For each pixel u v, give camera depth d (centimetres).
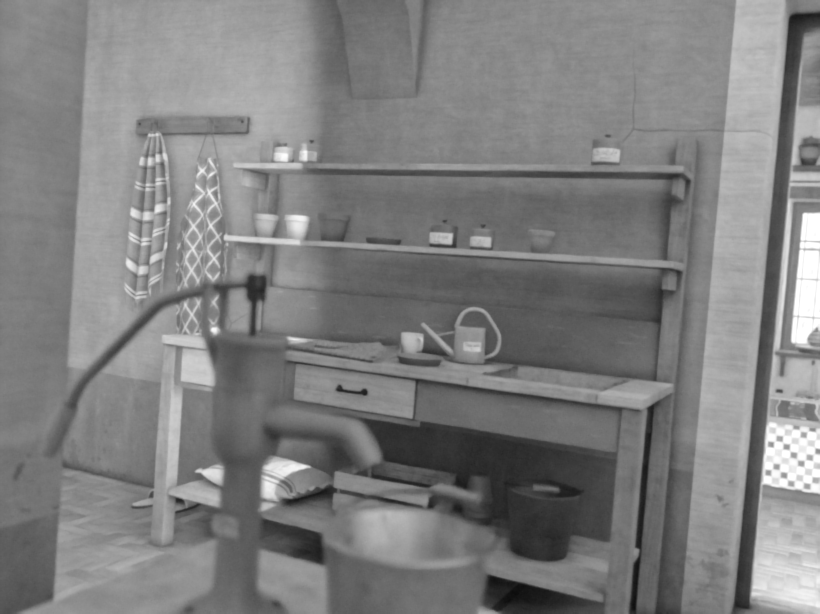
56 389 181.6
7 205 166.9
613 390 242.4
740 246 269.6
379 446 331.1
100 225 401.1
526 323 297.2
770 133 265.9
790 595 307.5
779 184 286.0
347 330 331.3
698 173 275.5
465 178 313.7
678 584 278.9
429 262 320.8
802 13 282.2
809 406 508.3
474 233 290.1
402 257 326.1
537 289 301.0
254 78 358.8
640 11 284.0
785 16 269.2
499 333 291.8
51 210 176.3
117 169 395.8
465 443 314.1
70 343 410.9
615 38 287.9
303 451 347.6
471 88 312.5
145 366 388.0
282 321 345.7
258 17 357.7
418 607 107.2
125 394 394.0
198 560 156.6
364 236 334.0
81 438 407.5
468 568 109.5
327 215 314.4
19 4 165.5
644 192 283.5
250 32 359.7
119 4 394.9
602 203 290.0
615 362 282.7
